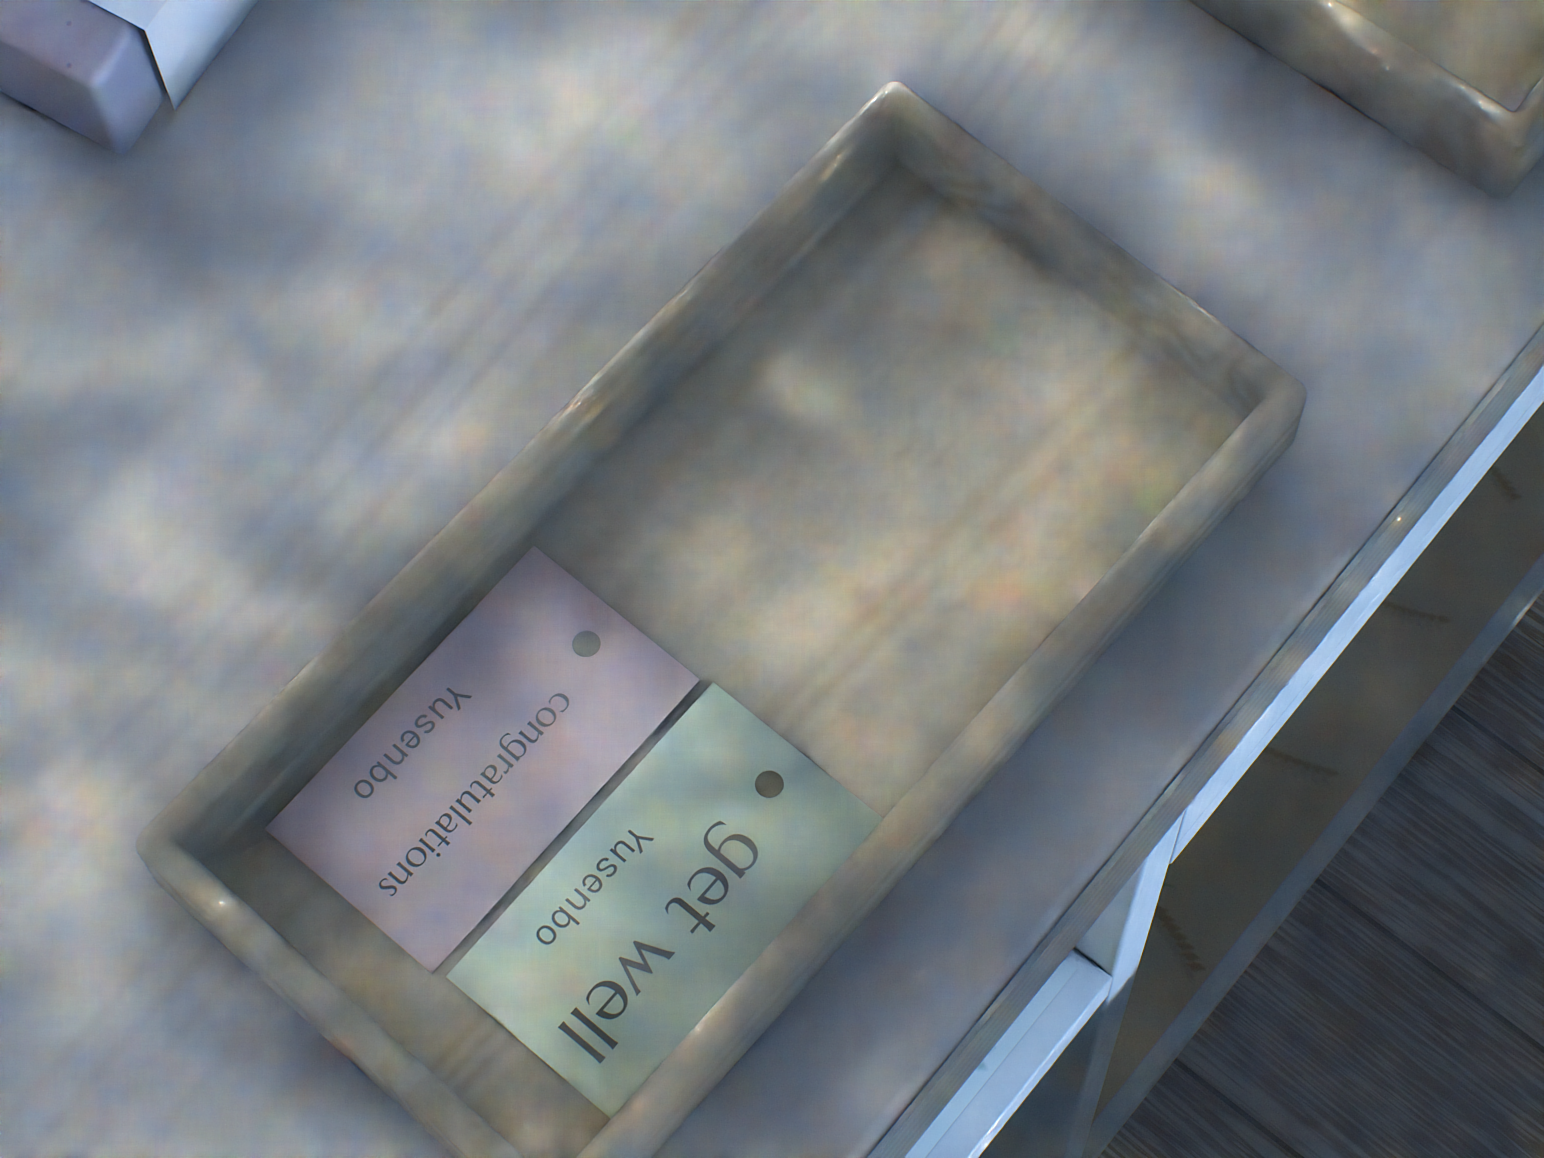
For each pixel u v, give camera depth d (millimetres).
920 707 561
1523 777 1425
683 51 620
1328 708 1345
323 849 552
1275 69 616
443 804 554
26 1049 545
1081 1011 937
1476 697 1440
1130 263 578
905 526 575
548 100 616
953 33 620
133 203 609
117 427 591
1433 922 1399
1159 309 575
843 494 577
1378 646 1355
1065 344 588
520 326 597
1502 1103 1368
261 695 569
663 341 574
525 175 610
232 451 588
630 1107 519
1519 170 594
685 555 573
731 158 611
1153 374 585
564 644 566
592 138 613
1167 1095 1372
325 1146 538
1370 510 580
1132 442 580
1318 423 587
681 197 607
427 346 596
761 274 589
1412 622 1359
